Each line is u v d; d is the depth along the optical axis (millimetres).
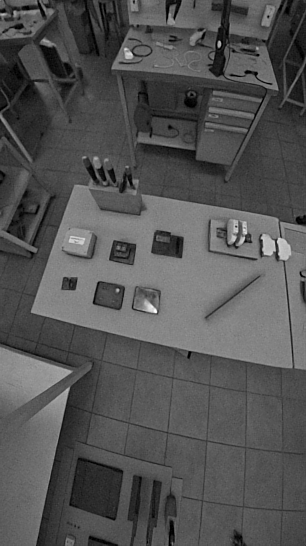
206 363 1129
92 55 2489
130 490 909
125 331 505
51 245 1432
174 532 767
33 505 721
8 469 767
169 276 558
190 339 496
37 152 1804
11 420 479
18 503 721
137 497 832
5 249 1340
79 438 998
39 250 1419
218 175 1653
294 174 1656
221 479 919
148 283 552
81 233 564
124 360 1143
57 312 525
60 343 1181
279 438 974
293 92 2142
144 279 556
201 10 952
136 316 519
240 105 1016
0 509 708
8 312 1253
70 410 1048
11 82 2046
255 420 1012
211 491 901
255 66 951
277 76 2269
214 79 898
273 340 489
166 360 1140
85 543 821
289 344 483
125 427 1018
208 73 917
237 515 856
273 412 1022
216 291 540
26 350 1166
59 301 536
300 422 995
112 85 2190
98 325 512
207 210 639
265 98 937
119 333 504
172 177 1650
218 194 1581
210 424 1015
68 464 950
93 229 619
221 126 1143
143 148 1785
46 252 1411
